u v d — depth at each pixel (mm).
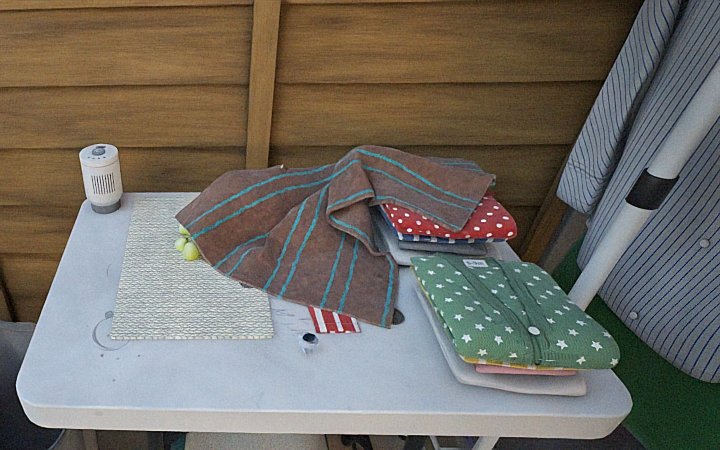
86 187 799
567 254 873
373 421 517
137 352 582
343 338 590
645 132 628
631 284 650
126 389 539
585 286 631
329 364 559
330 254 706
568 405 507
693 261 582
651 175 536
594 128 714
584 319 491
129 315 625
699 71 566
